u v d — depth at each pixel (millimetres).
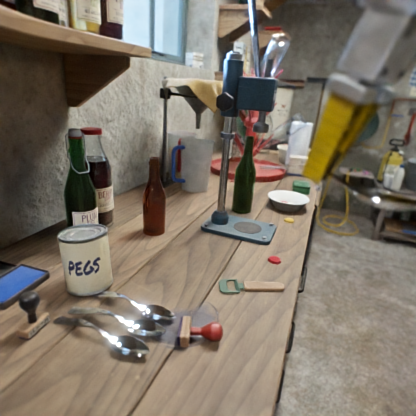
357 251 2692
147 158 1271
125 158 1131
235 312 574
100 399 400
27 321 492
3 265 654
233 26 1656
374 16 229
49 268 664
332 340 1698
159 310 557
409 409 1366
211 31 1654
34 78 732
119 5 654
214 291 627
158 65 1218
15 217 756
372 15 230
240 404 407
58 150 841
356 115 268
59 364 444
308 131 1549
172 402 404
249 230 876
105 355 465
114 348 470
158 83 1243
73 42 520
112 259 712
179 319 545
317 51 3147
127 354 457
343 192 3496
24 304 466
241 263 733
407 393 1432
